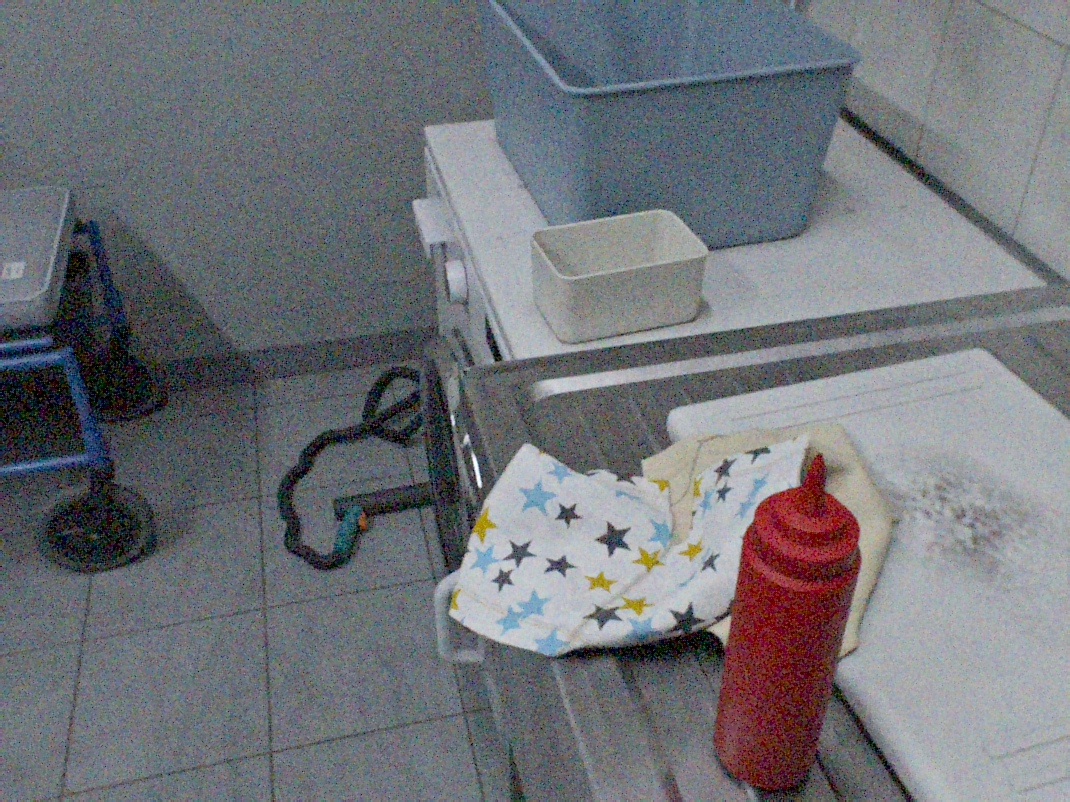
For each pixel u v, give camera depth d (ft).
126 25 6.336
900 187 4.155
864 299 3.489
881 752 1.951
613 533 2.327
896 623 2.067
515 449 2.623
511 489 2.345
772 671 1.698
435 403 4.988
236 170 6.989
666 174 3.496
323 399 7.765
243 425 7.523
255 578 6.334
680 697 2.049
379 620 6.063
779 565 1.587
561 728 2.088
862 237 3.831
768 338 3.014
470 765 5.302
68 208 6.281
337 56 6.716
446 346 4.403
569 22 4.415
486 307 3.642
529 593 2.229
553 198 3.741
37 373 7.505
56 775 5.286
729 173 3.561
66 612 6.135
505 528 2.351
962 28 3.853
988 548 2.230
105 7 6.255
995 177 3.785
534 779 2.719
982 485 2.389
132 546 6.335
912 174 4.332
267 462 7.194
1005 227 3.770
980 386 2.685
